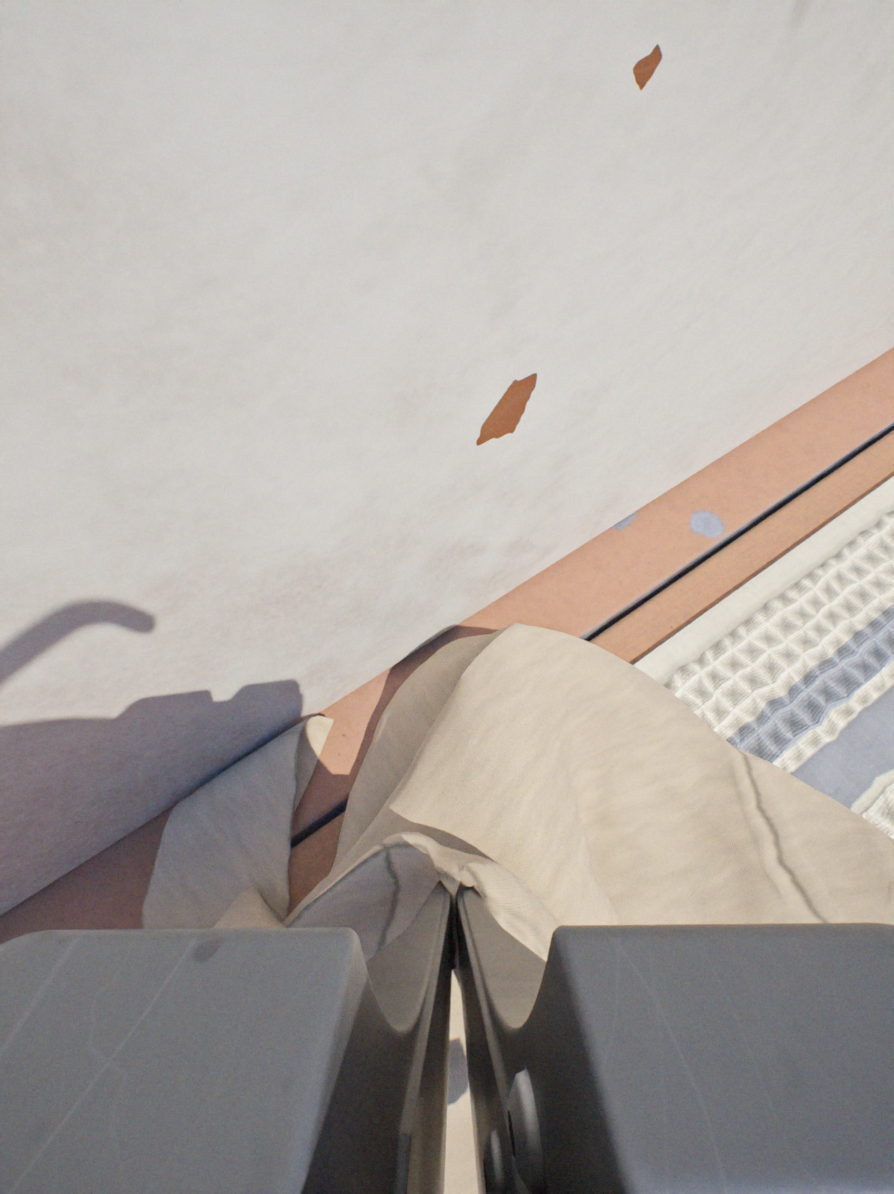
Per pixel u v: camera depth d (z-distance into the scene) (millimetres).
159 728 134
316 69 55
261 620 125
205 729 149
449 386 102
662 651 194
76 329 60
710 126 91
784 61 90
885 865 140
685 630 197
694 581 211
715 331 147
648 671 190
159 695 123
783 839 149
